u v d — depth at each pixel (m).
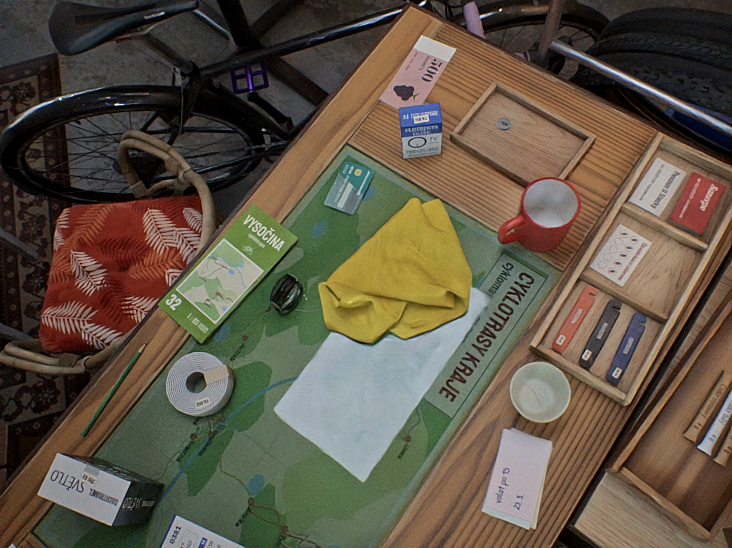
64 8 1.183
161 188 1.652
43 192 1.827
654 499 0.777
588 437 0.850
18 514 0.886
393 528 0.835
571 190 0.875
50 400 1.918
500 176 0.993
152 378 0.935
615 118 1.009
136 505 0.817
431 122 0.932
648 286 0.906
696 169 0.960
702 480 0.815
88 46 1.178
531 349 0.885
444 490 0.844
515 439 0.851
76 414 0.927
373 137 1.039
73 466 0.796
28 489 0.896
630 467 0.829
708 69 0.955
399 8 1.327
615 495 0.826
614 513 0.819
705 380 0.857
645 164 0.945
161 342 0.953
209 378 0.895
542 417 0.812
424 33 1.100
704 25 1.009
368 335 0.905
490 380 0.888
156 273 1.522
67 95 1.430
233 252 0.986
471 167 1.004
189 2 1.174
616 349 0.880
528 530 0.818
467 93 1.051
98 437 0.912
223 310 0.954
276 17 2.300
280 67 2.215
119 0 2.445
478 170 1.001
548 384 0.845
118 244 1.561
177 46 2.342
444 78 1.065
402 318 0.929
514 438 0.851
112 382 0.938
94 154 2.213
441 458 0.858
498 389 0.882
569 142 0.996
